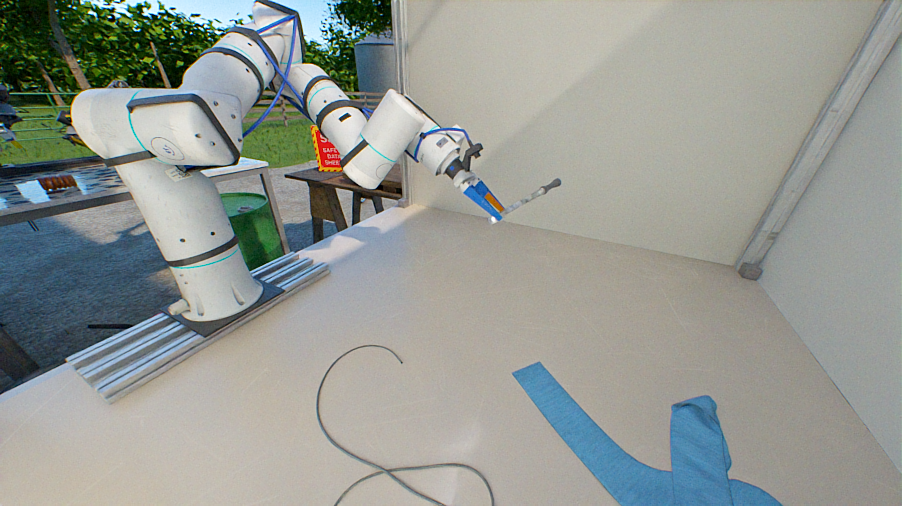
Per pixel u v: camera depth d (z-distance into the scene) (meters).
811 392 0.536
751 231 0.887
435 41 1.058
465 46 1.022
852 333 0.544
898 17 0.599
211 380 0.533
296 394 0.513
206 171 1.757
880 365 0.482
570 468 0.419
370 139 0.638
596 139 0.966
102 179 1.565
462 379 0.548
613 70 0.871
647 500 0.385
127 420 0.465
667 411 0.499
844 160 0.667
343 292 0.778
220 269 0.605
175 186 0.517
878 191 0.566
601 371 0.570
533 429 0.468
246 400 0.500
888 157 0.563
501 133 1.094
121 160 0.473
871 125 0.619
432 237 1.088
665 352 0.616
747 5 0.705
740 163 0.833
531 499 0.386
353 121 0.681
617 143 0.945
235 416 0.475
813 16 0.668
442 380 0.545
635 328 0.679
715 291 0.818
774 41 0.710
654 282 0.852
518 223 1.218
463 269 0.893
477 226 1.188
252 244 1.537
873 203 0.570
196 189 0.539
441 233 1.121
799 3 0.669
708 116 0.821
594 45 0.866
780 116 0.759
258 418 0.473
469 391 0.526
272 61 0.636
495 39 0.972
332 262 0.914
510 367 0.574
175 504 0.372
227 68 0.545
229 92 0.535
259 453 0.427
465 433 0.460
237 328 0.652
